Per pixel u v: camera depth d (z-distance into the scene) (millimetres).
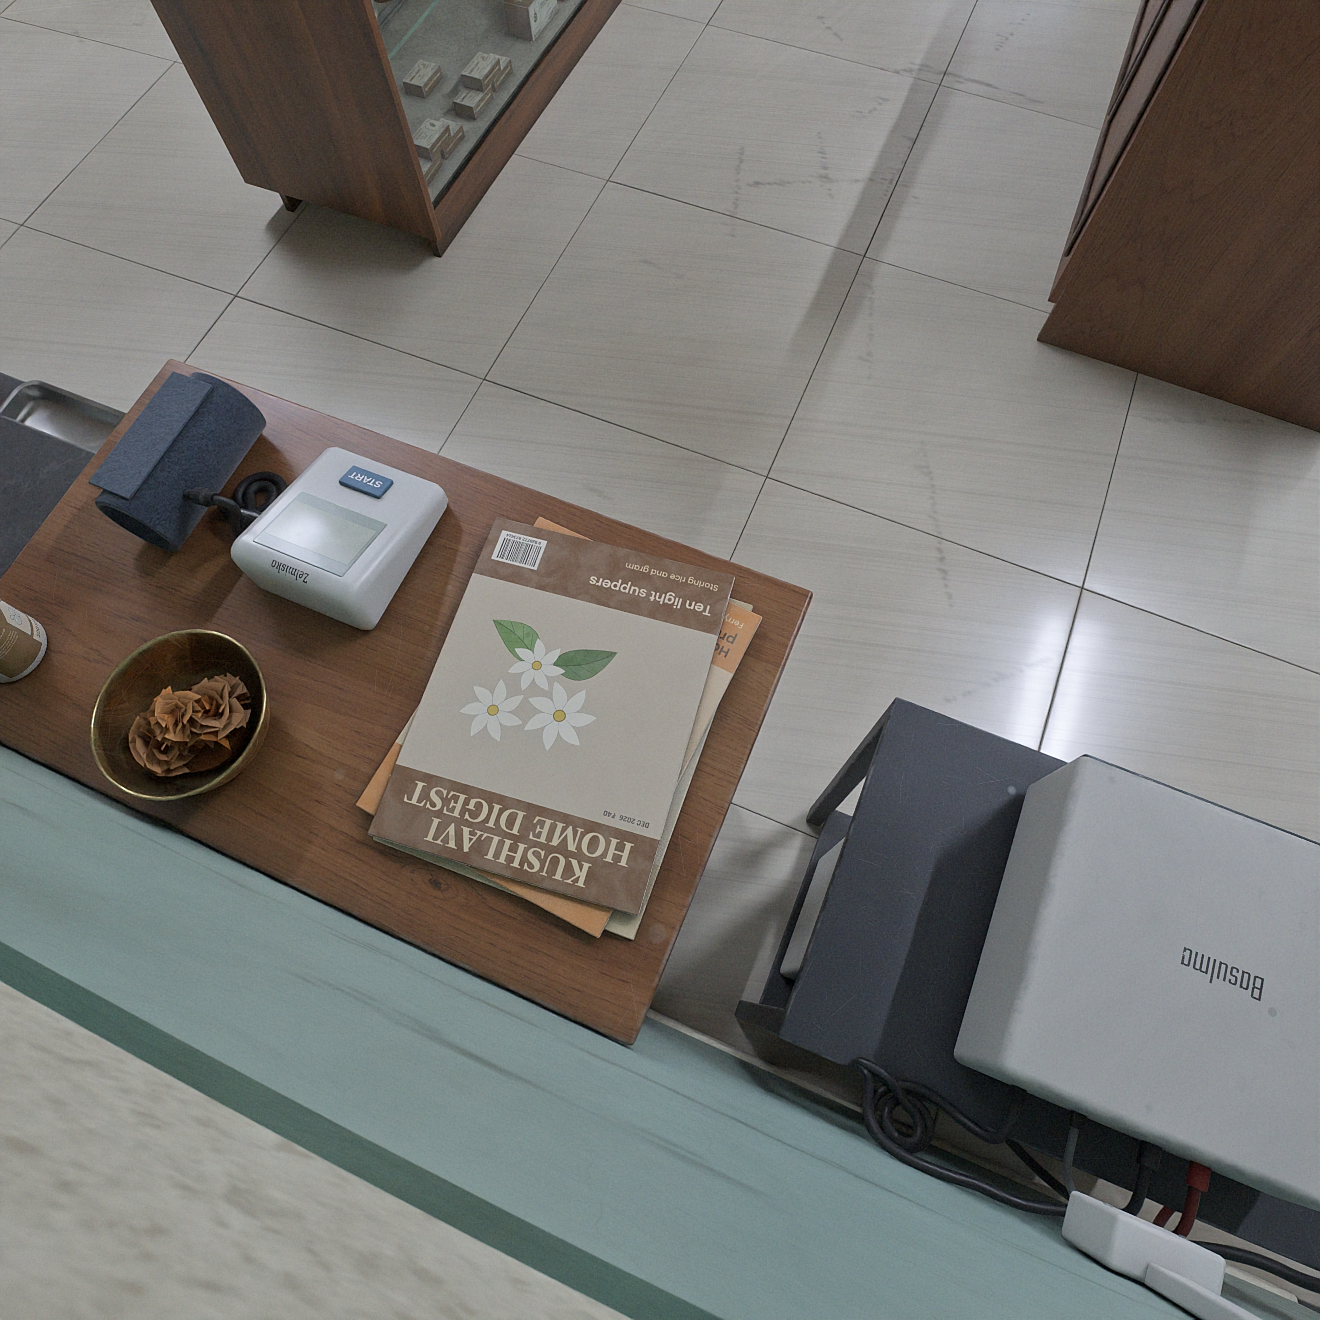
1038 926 640
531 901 607
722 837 1345
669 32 2061
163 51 2078
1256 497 1556
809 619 1480
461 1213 149
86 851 354
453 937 608
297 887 624
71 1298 79
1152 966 625
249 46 1441
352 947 451
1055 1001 618
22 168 1933
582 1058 428
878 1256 266
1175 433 1609
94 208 1878
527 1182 184
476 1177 172
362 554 663
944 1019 730
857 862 780
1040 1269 388
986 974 702
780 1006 1207
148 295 1777
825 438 1616
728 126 1933
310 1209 123
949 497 1565
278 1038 208
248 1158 131
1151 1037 608
